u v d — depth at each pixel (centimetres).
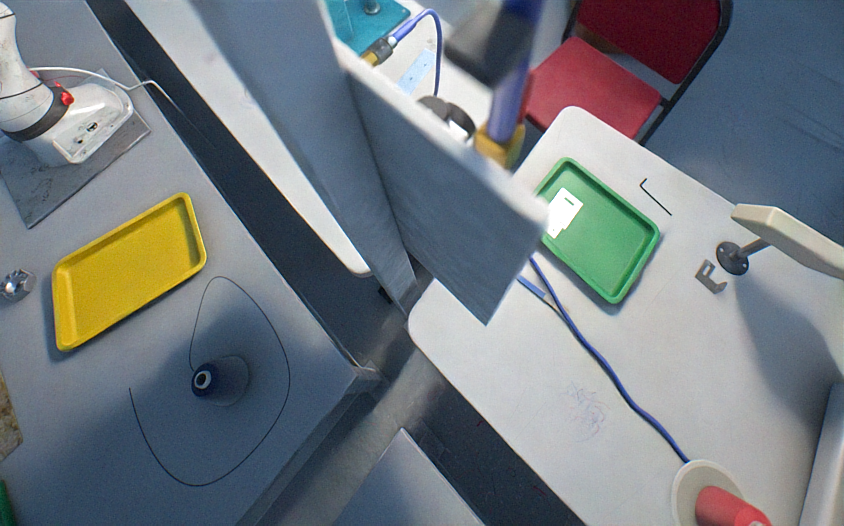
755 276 74.6
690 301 72.7
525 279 76.1
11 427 60.9
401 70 110.2
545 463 59.2
